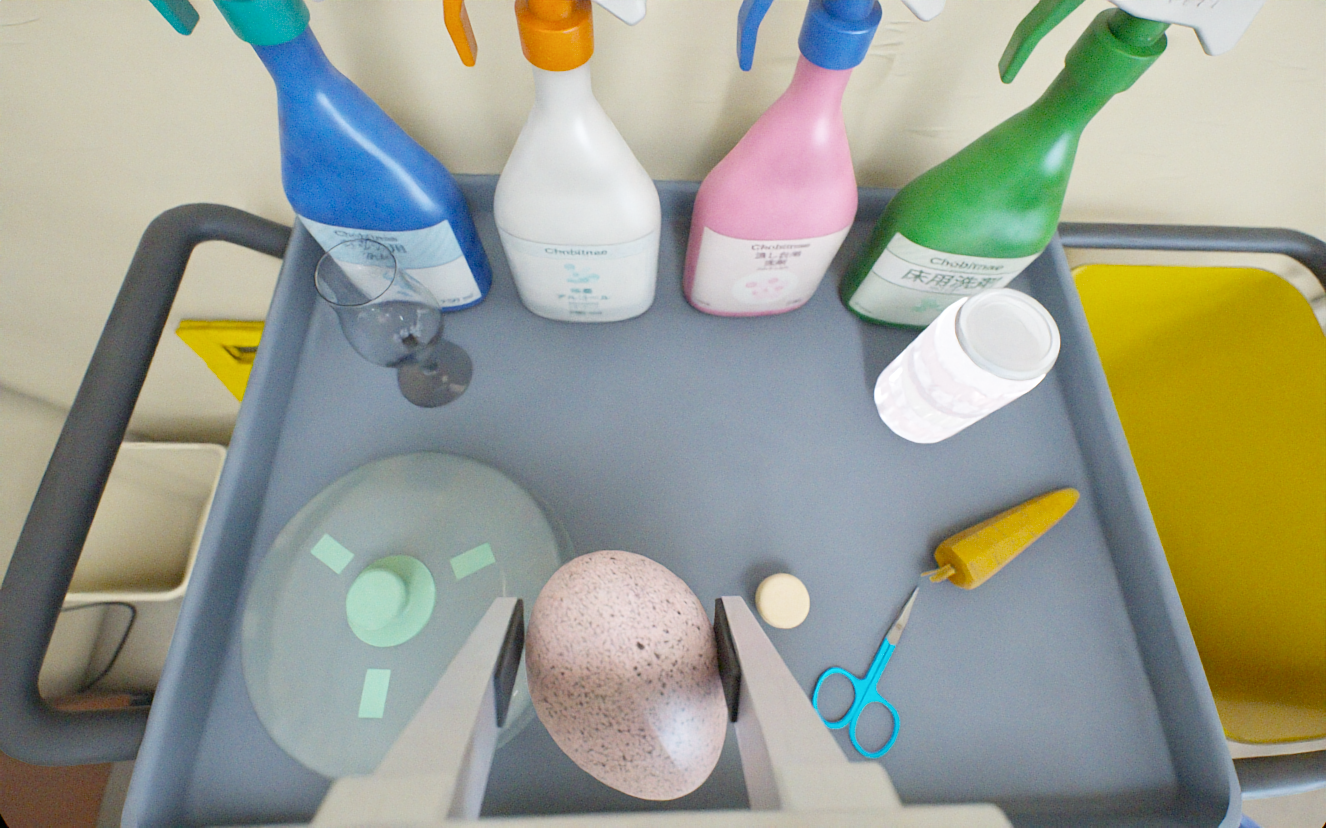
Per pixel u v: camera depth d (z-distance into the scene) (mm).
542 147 287
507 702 149
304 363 410
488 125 449
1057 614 374
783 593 337
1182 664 336
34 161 481
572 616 157
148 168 490
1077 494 394
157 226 363
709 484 394
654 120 446
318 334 421
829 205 336
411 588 295
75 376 900
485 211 466
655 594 163
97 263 618
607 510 384
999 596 376
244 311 715
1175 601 346
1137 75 253
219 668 332
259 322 734
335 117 281
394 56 394
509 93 422
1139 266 490
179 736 304
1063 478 410
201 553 326
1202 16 230
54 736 274
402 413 401
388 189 317
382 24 373
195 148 469
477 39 383
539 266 365
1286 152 482
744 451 405
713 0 360
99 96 422
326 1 359
